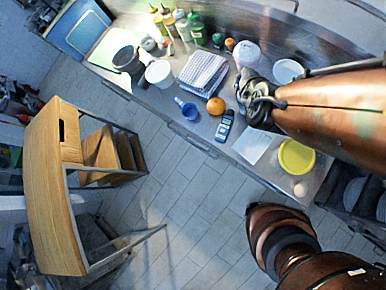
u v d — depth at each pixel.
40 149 0.737
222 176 1.384
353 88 0.069
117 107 1.886
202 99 0.609
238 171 1.353
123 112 1.839
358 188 0.816
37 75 2.723
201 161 1.462
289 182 0.468
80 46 0.873
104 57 0.839
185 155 1.516
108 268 1.096
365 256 0.834
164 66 0.605
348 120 0.072
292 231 0.658
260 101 0.182
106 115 1.919
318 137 0.100
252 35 0.513
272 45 0.496
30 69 2.509
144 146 1.662
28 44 2.175
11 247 0.803
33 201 0.690
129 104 1.835
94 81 2.156
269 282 1.070
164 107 0.651
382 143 0.050
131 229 1.533
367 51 0.251
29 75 2.559
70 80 2.417
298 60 0.475
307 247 0.540
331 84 0.087
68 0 0.823
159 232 1.443
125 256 1.376
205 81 0.536
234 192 1.329
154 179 1.560
